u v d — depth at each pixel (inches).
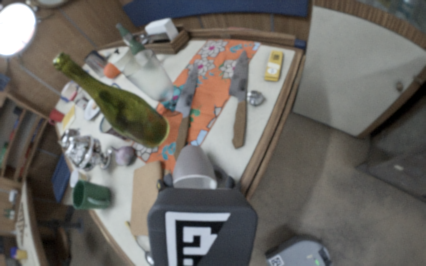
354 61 16.70
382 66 13.57
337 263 23.24
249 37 16.74
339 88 23.16
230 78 15.18
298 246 24.19
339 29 14.24
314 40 18.44
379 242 20.55
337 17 12.94
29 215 22.14
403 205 20.73
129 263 10.63
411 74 10.17
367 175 28.52
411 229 16.65
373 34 11.13
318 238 27.71
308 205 31.72
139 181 13.09
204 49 18.77
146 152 14.72
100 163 14.96
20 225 22.34
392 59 11.43
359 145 32.02
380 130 22.76
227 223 2.46
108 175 15.42
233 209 2.46
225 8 31.00
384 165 19.22
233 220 2.47
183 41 20.32
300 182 34.51
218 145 12.68
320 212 30.03
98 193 12.56
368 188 27.27
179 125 14.72
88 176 16.68
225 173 11.16
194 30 19.75
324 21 14.70
